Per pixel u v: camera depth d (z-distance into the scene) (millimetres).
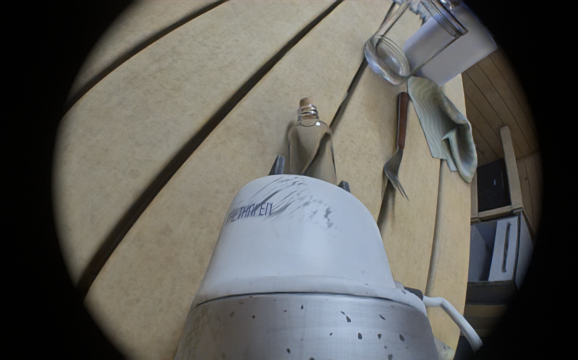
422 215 266
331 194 85
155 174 146
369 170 245
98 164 128
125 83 151
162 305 123
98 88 140
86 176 123
